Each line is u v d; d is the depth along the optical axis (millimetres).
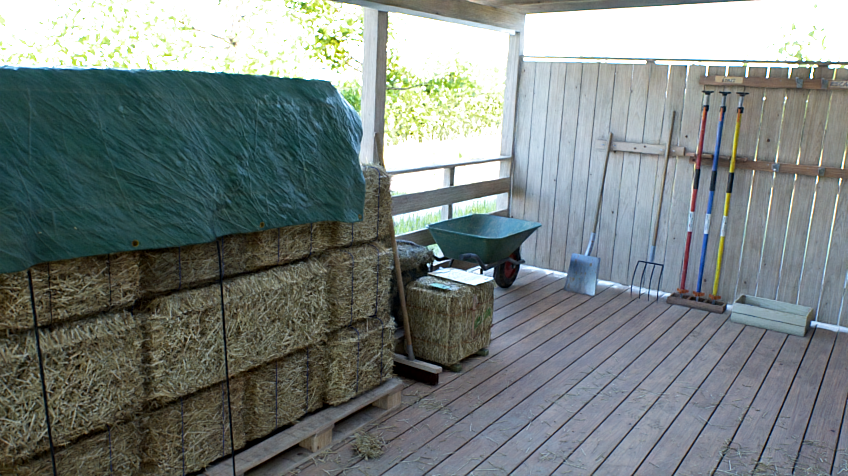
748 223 5582
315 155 2869
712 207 5714
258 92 2568
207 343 2583
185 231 2360
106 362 2259
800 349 4880
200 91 2363
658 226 5837
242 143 2545
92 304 2200
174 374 2462
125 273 2285
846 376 4434
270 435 3354
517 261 5974
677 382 4212
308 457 3145
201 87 2368
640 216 6047
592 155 6202
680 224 5873
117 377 2289
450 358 4154
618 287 6224
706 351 4752
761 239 5547
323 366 3249
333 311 3239
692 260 5862
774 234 5490
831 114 5163
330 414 3287
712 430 3623
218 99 2426
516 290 5976
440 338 4132
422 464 3164
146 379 2448
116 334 2281
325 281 3130
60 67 2018
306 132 2795
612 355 4595
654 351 4705
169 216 2305
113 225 2163
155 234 2275
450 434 3441
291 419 3138
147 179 2225
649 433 3558
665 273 6001
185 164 2337
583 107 6184
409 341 4010
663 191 5800
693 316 5501
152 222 2259
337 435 3343
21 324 2026
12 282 1988
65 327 2162
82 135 2048
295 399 3166
